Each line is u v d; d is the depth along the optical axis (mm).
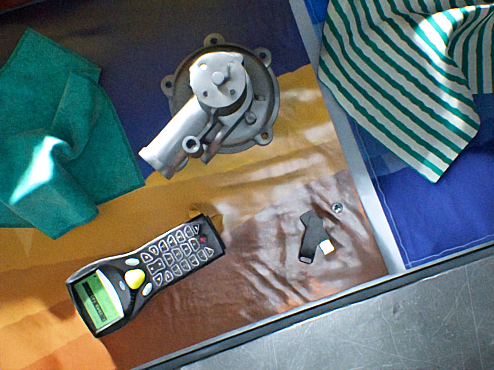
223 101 630
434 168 726
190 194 725
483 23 721
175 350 713
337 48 721
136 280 684
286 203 725
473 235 721
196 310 716
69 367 712
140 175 725
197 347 717
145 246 692
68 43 739
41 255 721
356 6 725
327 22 726
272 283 718
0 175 690
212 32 739
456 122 719
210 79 632
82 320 716
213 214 720
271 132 714
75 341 714
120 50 738
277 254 720
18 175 696
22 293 718
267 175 727
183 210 724
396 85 733
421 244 721
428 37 692
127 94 734
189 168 728
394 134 729
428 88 722
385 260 720
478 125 722
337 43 721
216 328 715
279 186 726
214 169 728
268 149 729
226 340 719
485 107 732
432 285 716
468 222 722
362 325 713
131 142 729
